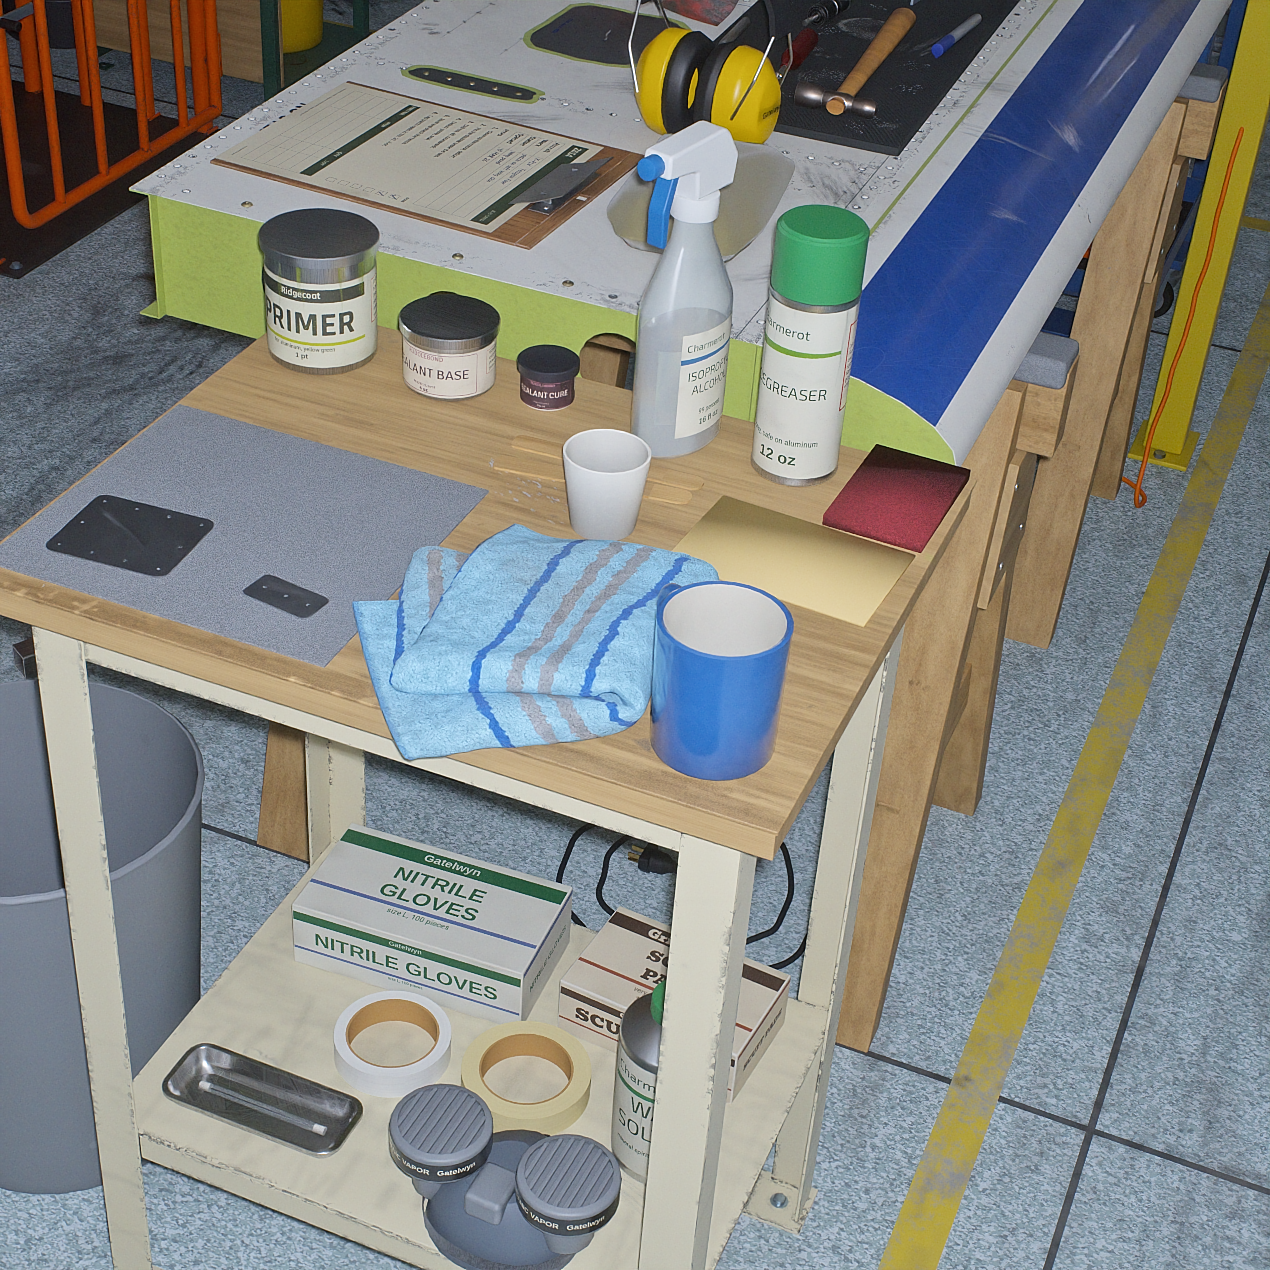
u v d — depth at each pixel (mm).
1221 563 2992
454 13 2208
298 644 1355
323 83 2030
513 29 2181
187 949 1914
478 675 1286
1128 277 2616
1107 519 3071
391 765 2517
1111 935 2352
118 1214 1796
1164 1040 2226
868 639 1401
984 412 1702
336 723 1382
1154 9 2401
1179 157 2595
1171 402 3177
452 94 2028
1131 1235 2015
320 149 1894
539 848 2412
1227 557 3006
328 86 2025
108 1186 1779
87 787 1512
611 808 1281
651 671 1311
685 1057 1415
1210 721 2687
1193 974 2310
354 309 1624
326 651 1351
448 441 1577
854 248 1449
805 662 1376
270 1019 1835
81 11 3961
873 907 2132
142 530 1450
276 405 1605
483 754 1299
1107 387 2665
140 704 1952
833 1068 2165
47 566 1410
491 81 2061
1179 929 2367
